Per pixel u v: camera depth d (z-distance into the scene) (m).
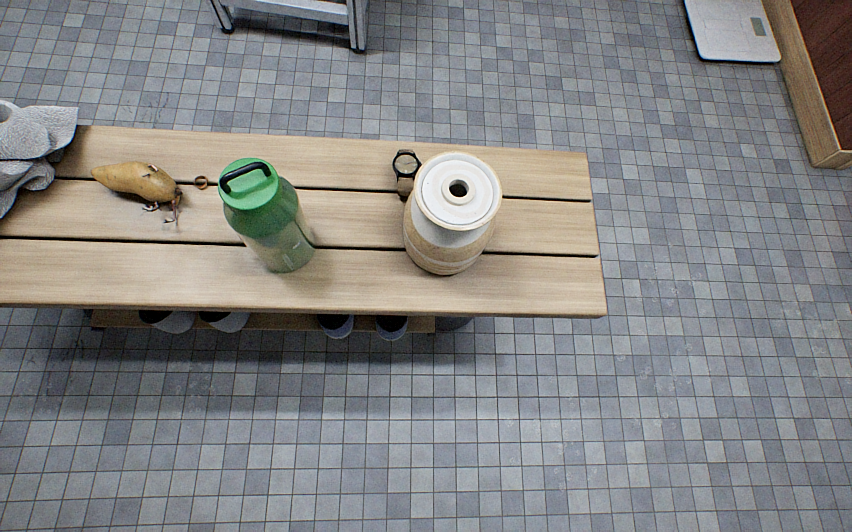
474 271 0.670
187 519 0.913
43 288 0.600
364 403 1.021
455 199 0.522
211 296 0.619
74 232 0.628
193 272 0.627
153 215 0.648
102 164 0.665
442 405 1.037
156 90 1.228
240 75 1.271
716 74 1.459
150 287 0.615
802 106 1.410
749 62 1.491
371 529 0.941
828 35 1.343
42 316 1.010
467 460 1.004
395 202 0.693
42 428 0.940
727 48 1.466
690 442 1.066
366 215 0.682
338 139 0.719
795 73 1.438
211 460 0.952
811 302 1.221
